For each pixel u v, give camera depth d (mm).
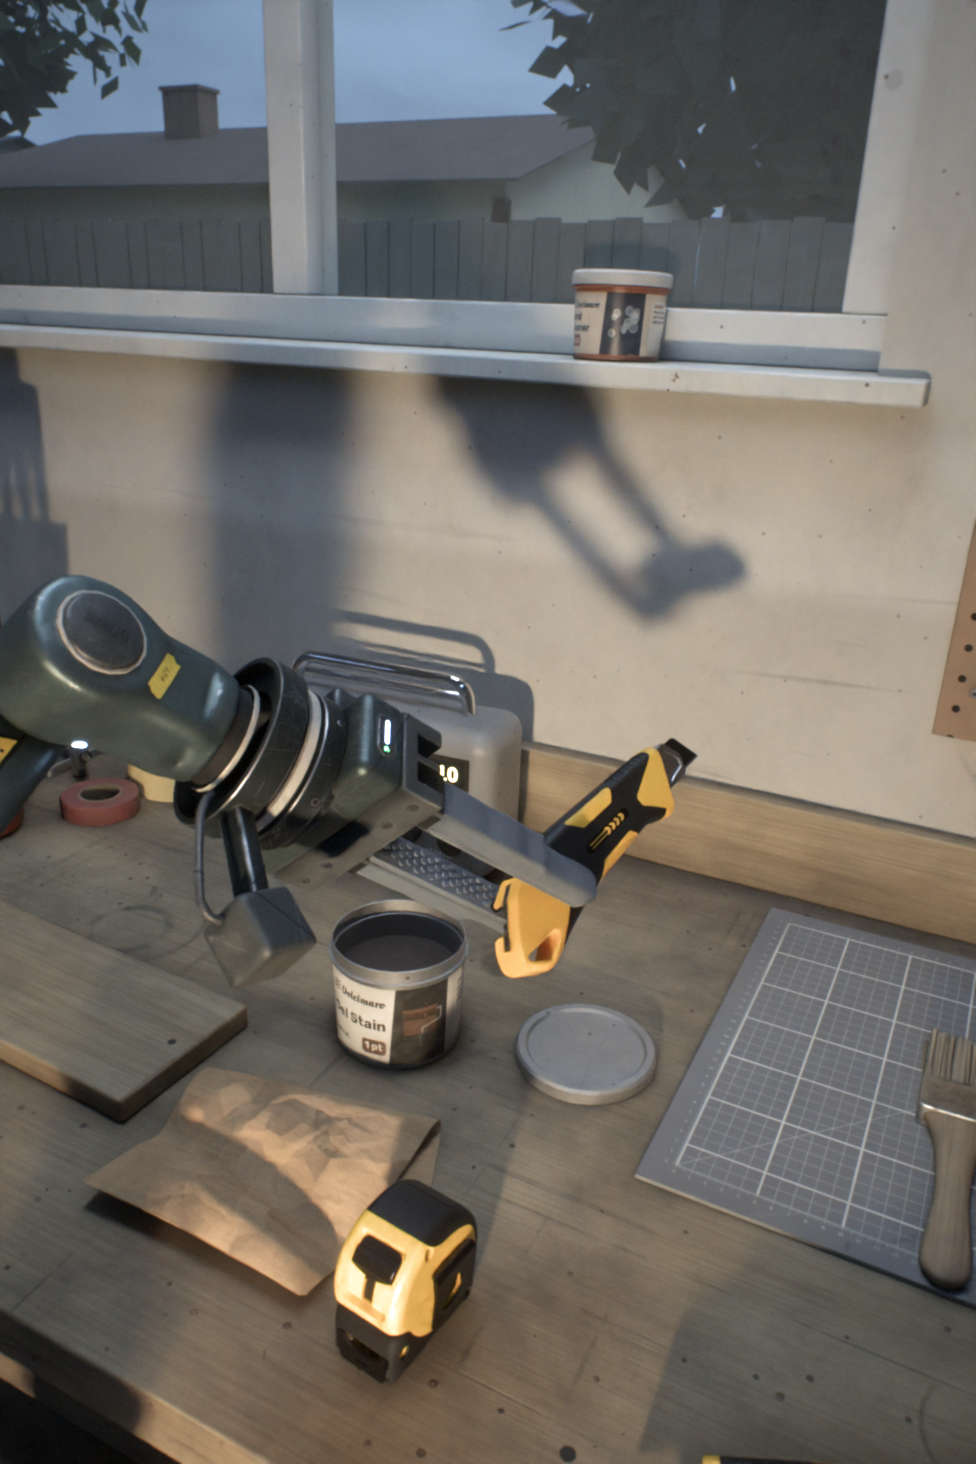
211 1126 667
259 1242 579
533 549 1005
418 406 1012
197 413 1132
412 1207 534
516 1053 749
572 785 1041
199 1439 505
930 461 828
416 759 407
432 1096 716
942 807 909
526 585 1021
